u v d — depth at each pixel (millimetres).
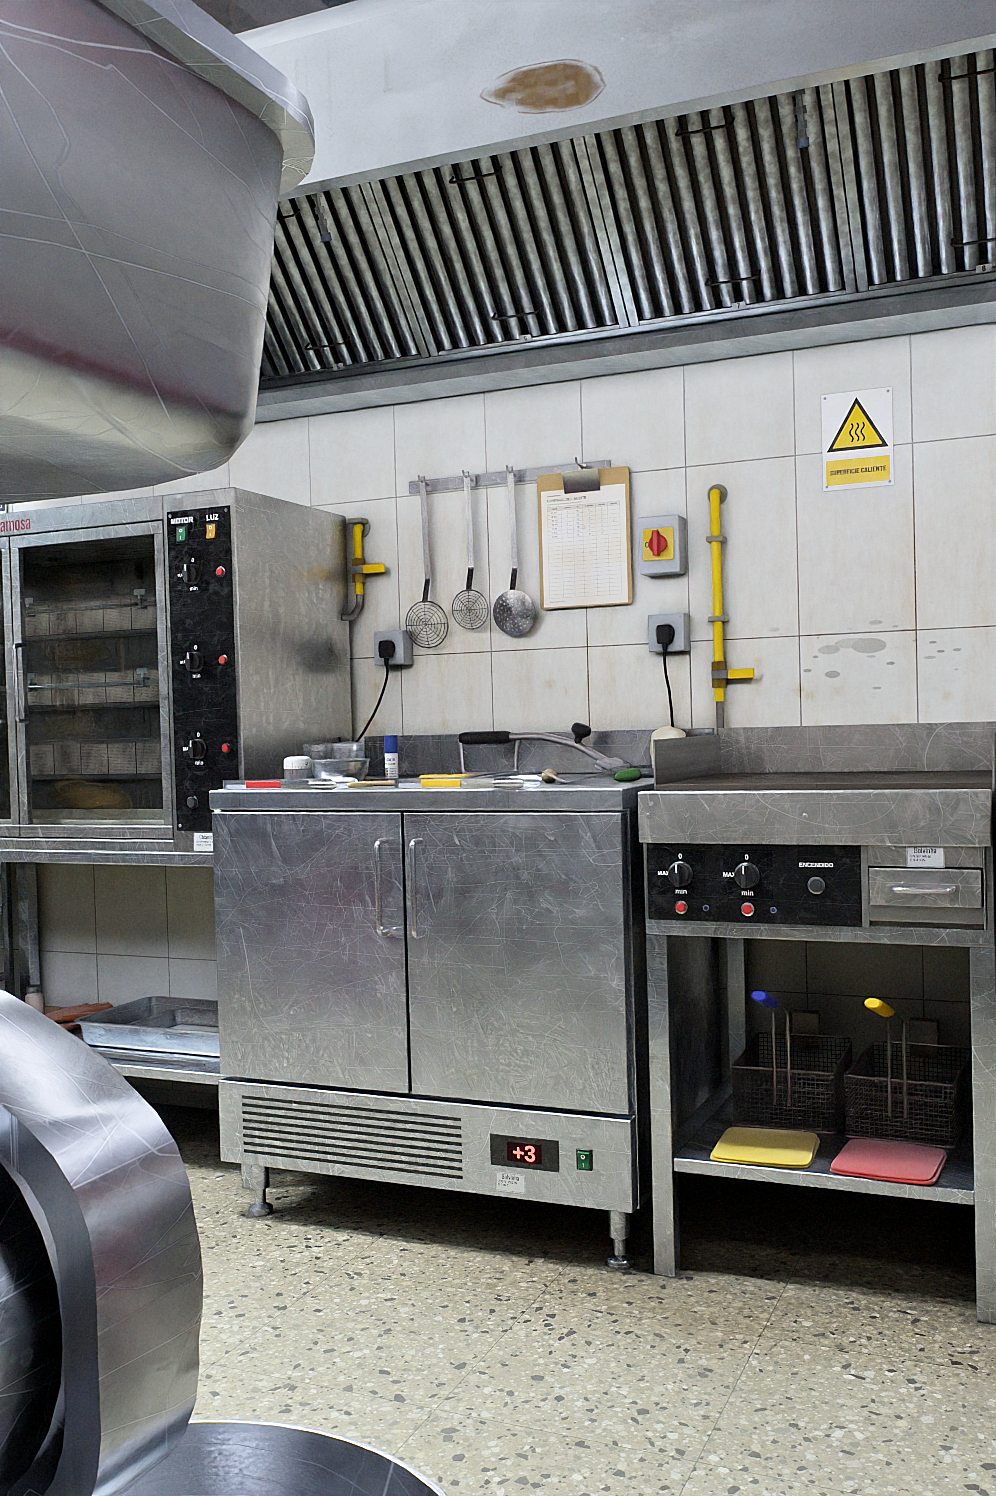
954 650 2843
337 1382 2086
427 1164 2592
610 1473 1813
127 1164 242
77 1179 232
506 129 2237
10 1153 235
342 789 2659
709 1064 2942
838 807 2267
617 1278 2447
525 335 3034
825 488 2938
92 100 136
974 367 2809
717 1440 1889
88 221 137
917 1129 2569
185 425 157
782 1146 2456
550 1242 2625
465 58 2262
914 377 2858
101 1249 230
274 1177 3051
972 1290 2356
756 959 3035
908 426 2866
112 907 3766
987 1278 2223
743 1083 2726
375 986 2629
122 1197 238
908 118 2498
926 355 2847
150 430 154
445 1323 2282
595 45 2170
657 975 2436
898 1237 2603
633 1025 2457
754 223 2716
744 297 2831
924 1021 2753
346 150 2359
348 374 3240
